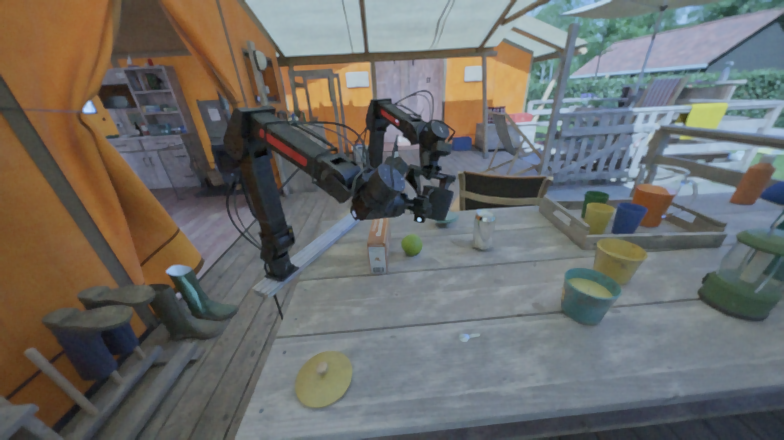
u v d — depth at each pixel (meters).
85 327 0.949
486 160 4.863
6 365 0.942
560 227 0.920
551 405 0.419
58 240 1.127
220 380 1.258
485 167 4.430
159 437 1.043
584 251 0.798
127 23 3.110
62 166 1.179
